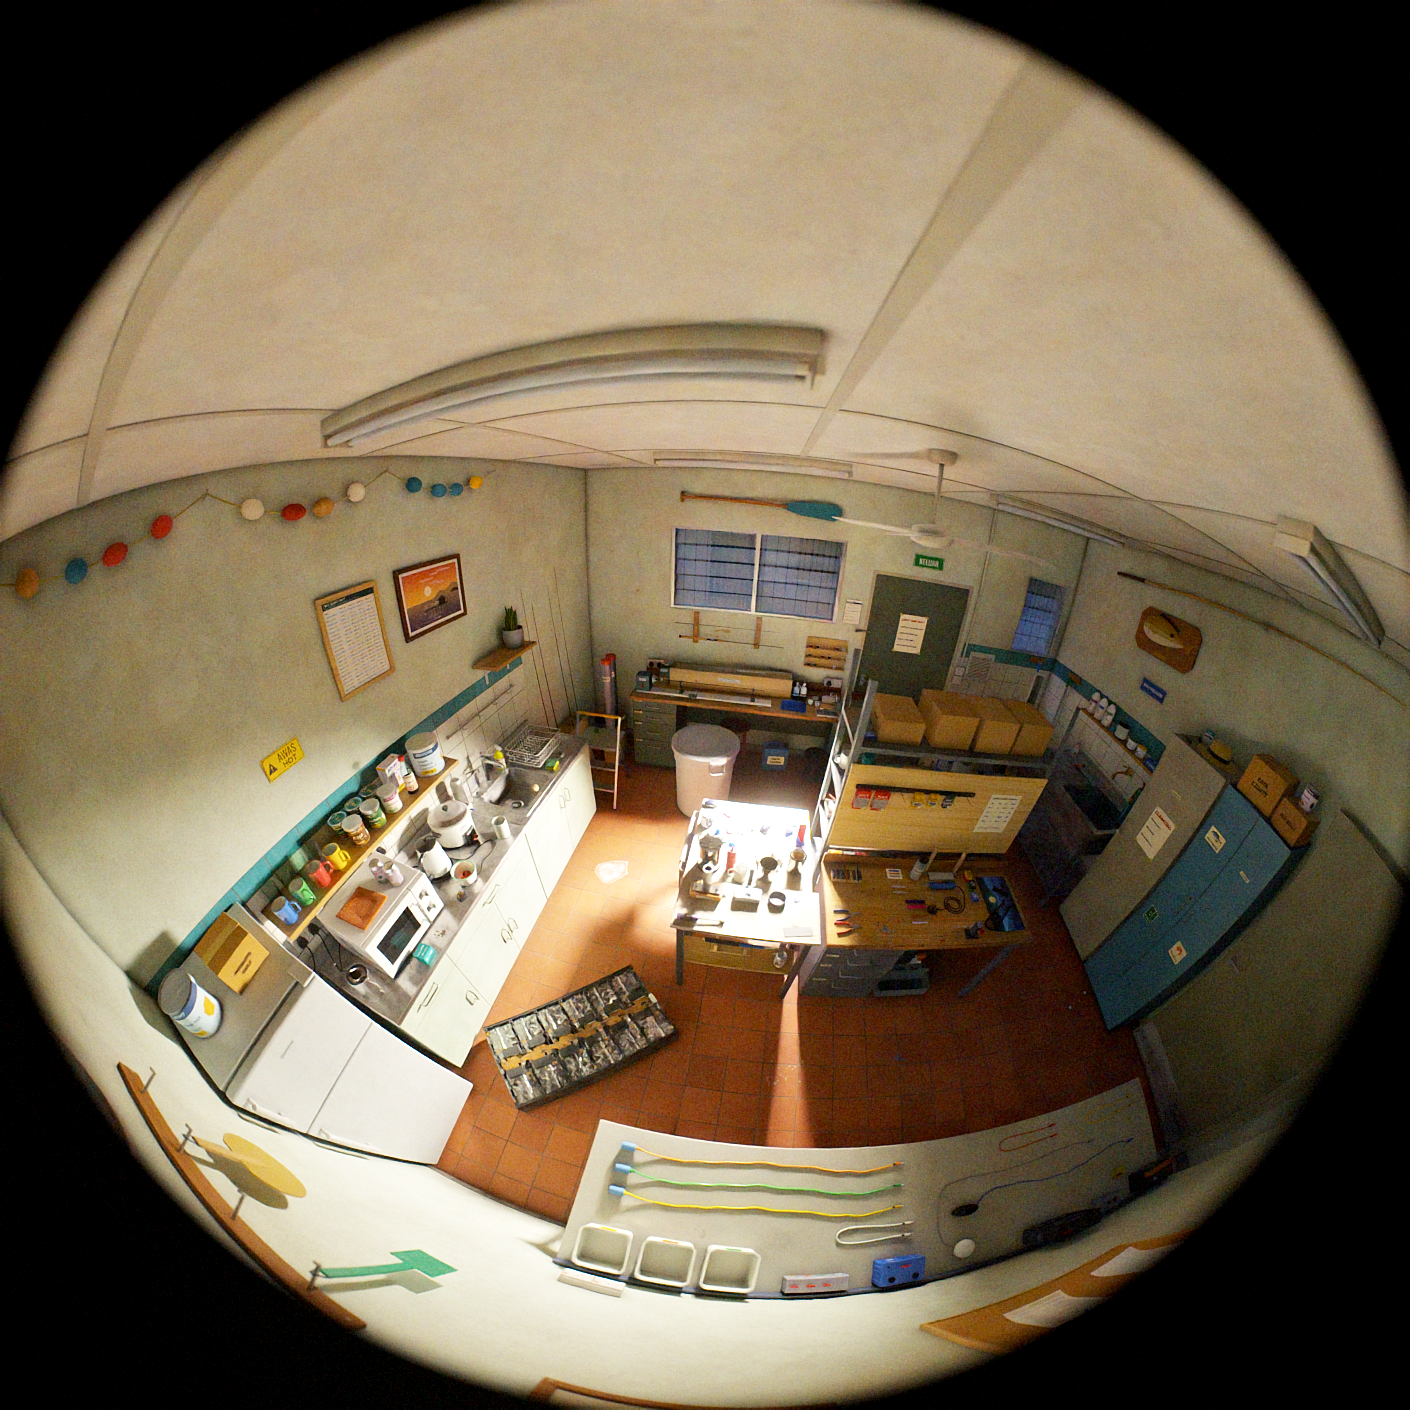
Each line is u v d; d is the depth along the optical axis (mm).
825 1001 2013
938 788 1857
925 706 1977
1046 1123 657
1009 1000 1790
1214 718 1383
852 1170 724
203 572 675
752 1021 1915
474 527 2136
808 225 225
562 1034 1655
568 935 2381
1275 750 836
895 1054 1639
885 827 2018
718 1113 1411
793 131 101
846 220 206
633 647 4162
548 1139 1183
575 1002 1850
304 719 1200
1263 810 759
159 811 534
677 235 261
